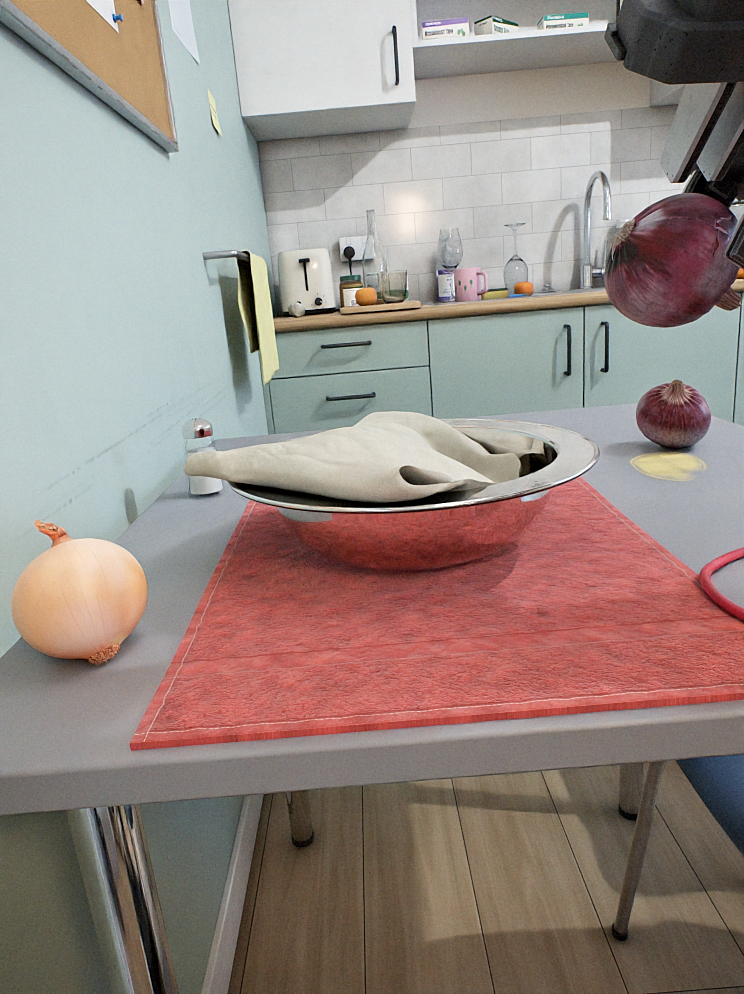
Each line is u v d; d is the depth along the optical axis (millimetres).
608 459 782
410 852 1198
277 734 332
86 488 670
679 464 736
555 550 522
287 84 1921
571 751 326
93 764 326
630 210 2330
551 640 393
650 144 2274
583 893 1089
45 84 655
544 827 1227
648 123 2256
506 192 2307
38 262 608
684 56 295
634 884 973
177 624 463
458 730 327
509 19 2165
